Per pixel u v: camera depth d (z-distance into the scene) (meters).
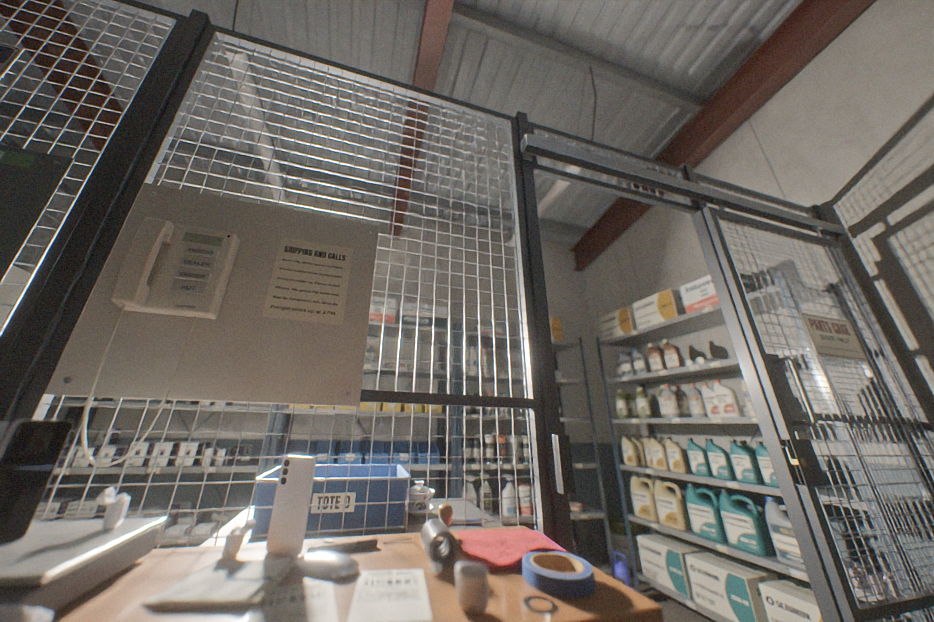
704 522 1.954
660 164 1.578
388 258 3.246
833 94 1.926
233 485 2.255
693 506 2.026
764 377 1.180
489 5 2.081
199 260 0.745
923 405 1.392
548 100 2.597
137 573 0.483
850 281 1.629
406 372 2.662
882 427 1.272
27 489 0.445
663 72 2.444
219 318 0.755
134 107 0.897
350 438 2.574
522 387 3.171
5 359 0.626
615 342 2.934
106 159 0.825
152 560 0.529
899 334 1.585
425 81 2.070
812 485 1.046
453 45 2.260
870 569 1.499
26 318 0.657
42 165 0.771
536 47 2.163
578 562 0.506
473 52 2.299
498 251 3.689
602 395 3.408
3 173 0.741
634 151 3.015
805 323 1.365
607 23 2.176
